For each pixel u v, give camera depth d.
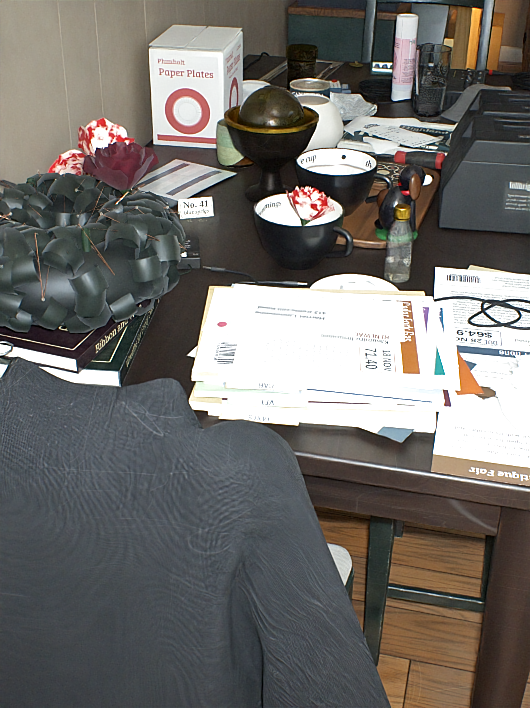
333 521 2.169
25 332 1.185
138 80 2.020
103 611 0.817
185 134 2.025
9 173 1.535
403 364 1.138
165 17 2.126
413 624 1.904
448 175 1.636
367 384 1.117
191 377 1.243
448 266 1.540
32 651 0.849
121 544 0.767
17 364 0.774
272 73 2.550
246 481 0.730
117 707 0.871
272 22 3.071
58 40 1.639
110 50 1.858
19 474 0.751
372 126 2.105
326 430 1.144
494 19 5.506
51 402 0.762
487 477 1.068
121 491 0.746
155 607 0.792
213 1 2.447
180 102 1.992
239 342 1.180
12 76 1.503
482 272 1.510
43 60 1.596
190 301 1.426
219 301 1.264
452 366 1.140
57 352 1.200
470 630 1.892
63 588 0.804
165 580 0.778
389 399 1.115
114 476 0.745
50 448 0.749
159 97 1.994
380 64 2.604
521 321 1.372
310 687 0.810
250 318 1.225
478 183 1.611
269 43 3.070
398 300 1.281
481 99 1.789
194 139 2.027
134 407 0.751
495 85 2.484
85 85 1.768
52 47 1.621
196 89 1.972
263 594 0.789
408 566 2.046
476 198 1.625
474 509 1.153
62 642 0.840
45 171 1.657
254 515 0.744
